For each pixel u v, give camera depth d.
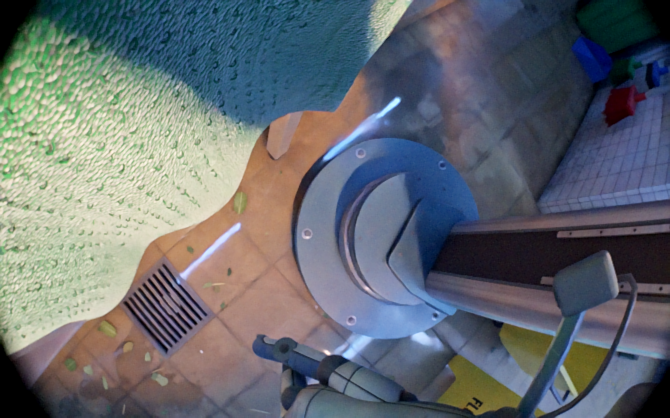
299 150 0.846
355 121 0.895
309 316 0.810
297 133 0.849
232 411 0.723
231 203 0.788
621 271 0.283
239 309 0.766
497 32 1.107
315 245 0.784
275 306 0.790
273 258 0.802
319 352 0.177
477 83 1.034
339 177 0.816
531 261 0.458
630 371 1.272
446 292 0.640
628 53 1.243
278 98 0.131
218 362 0.734
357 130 0.894
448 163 0.905
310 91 0.150
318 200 0.797
